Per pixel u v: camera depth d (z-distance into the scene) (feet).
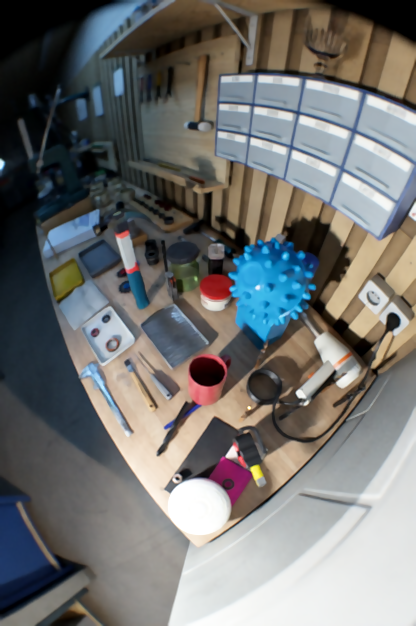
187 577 0.956
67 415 4.529
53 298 2.275
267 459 1.689
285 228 2.018
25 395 4.605
